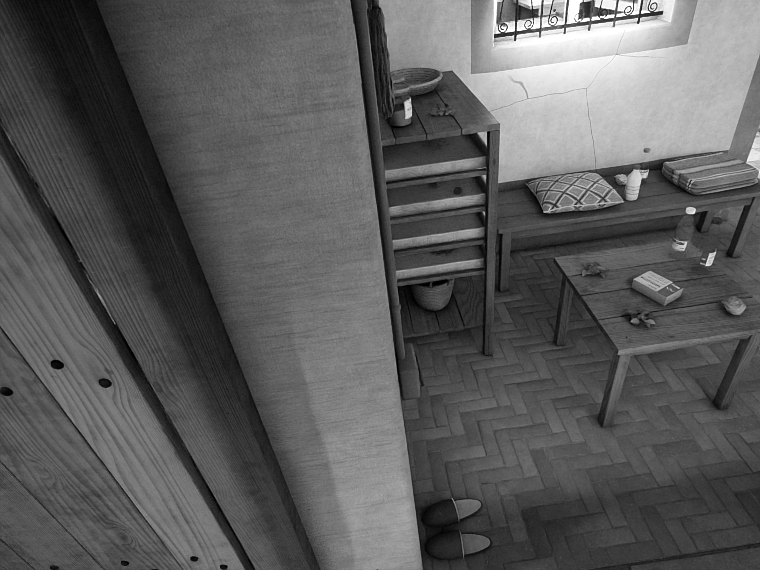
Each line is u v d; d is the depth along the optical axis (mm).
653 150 2909
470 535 1796
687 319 1866
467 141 2177
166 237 562
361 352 765
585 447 2042
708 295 1960
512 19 6814
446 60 2504
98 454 823
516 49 2507
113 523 954
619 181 2837
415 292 2514
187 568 1068
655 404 2173
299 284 679
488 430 2158
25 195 545
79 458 829
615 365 1898
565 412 2189
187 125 541
